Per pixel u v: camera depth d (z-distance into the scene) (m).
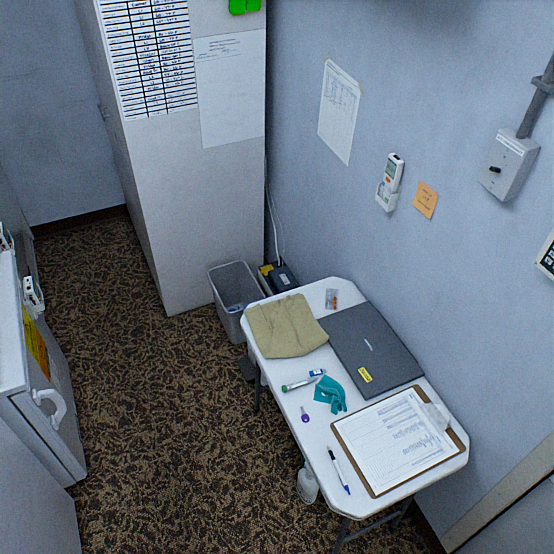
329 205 1.764
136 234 2.983
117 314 2.546
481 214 1.069
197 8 1.535
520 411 1.139
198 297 2.526
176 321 2.520
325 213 1.816
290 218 2.172
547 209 0.907
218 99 1.786
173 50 1.593
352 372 1.457
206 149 1.915
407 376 1.450
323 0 1.404
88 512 1.871
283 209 2.222
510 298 1.062
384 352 1.509
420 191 1.244
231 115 1.856
